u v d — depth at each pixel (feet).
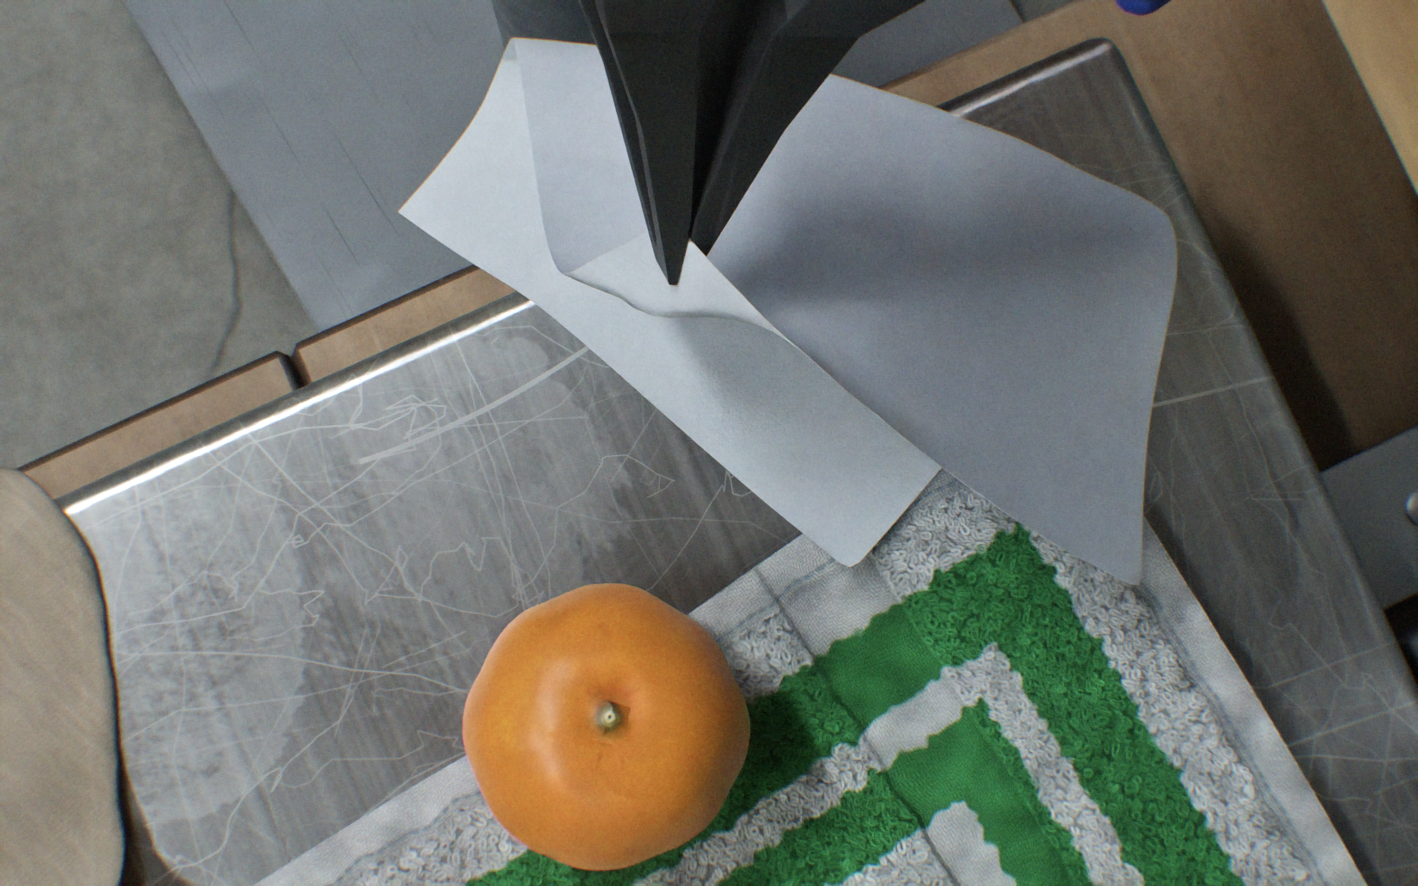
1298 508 1.859
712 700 1.674
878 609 1.831
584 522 1.850
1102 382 1.779
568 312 1.859
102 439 2.118
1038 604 1.834
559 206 1.709
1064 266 1.781
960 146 1.793
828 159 1.757
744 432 1.846
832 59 1.448
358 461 1.853
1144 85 2.169
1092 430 1.760
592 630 1.673
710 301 1.524
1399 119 0.266
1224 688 1.828
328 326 5.002
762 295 1.610
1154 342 1.808
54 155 5.086
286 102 5.059
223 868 1.814
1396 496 2.113
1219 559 1.854
